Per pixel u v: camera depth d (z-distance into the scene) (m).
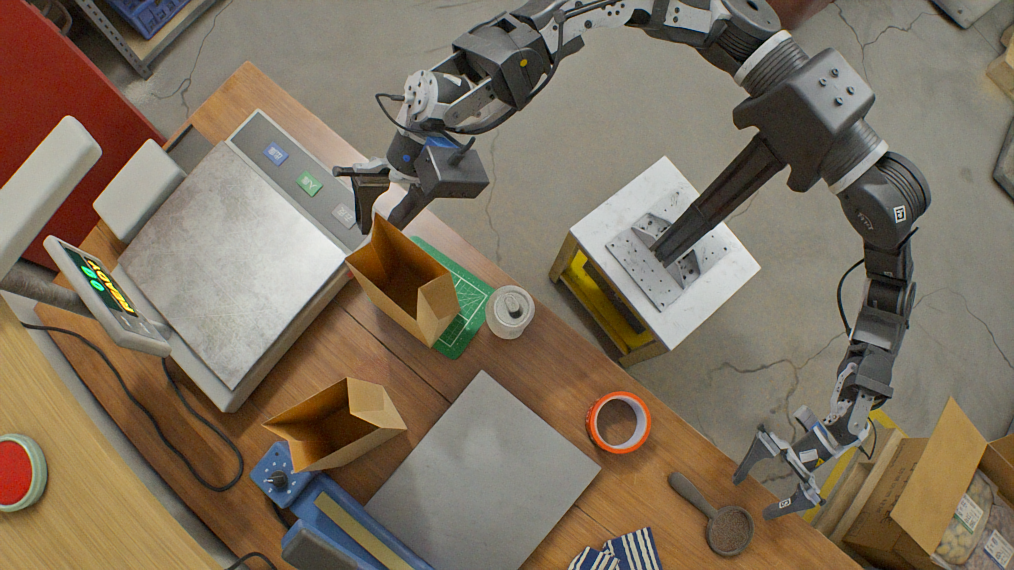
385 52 1.993
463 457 0.892
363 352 0.942
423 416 0.927
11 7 0.712
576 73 2.022
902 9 2.258
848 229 1.972
